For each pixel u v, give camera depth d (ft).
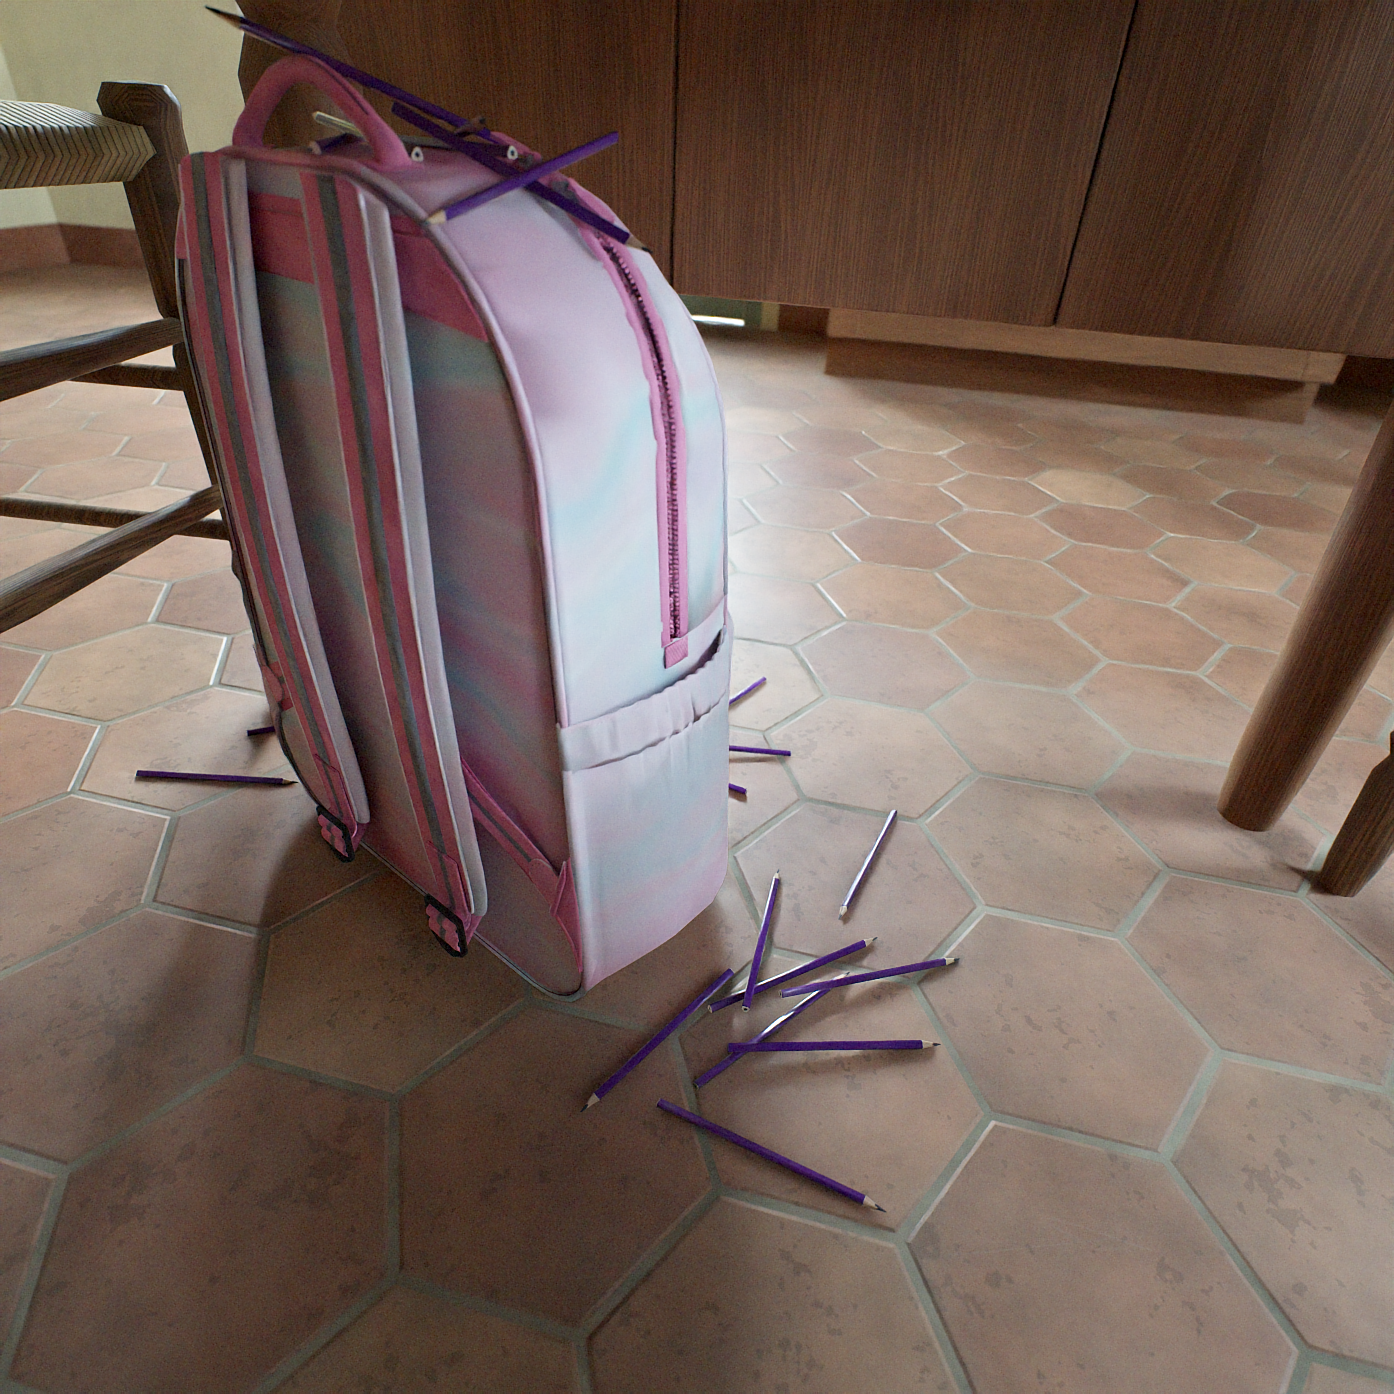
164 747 2.391
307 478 1.521
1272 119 1.964
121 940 1.845
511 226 1.131
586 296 1.163
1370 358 6.518
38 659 2.728
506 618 1.298
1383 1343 1.323
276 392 1.469
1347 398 6.326
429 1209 1.424
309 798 2.243
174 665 2.733
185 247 1.456
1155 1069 1.695
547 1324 1.296
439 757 1.465
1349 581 1.909
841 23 2.062
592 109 2.284
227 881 1.996
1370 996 1.864
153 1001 1.725
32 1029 1.663
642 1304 1.323
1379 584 1.875
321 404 1.391
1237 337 2.201
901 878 2.096
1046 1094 1.641
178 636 2.879
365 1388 1.222
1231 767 2.298
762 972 1.848
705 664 1.491
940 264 2.277
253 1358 1.246
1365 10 1.836
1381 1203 1.498
